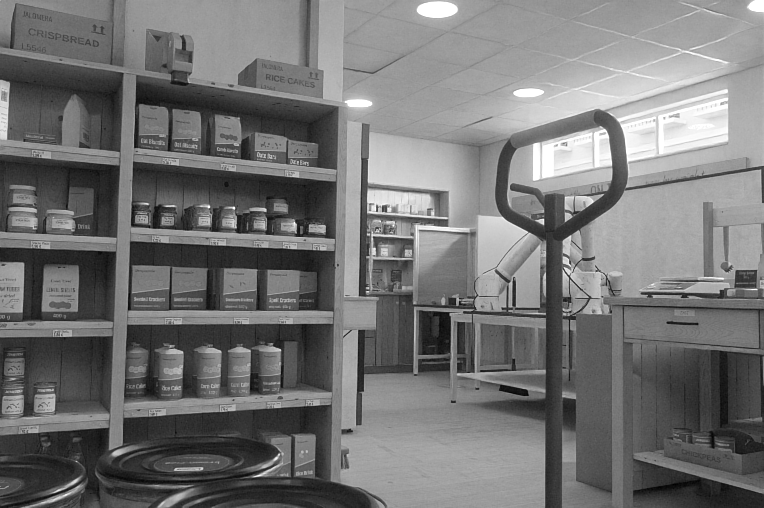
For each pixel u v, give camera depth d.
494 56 5.689
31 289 2.680
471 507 2.924
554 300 1.334
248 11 3.188
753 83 5.843
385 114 7.597
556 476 1.314
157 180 2.920
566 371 6.114
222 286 2.738
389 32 5.211
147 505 1.204
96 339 2.782
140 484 1.198
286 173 2.839
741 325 2.467
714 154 6.135
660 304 2.734
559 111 7.352
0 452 2.608
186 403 2.612
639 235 5.749
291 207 3.197
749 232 4.896
